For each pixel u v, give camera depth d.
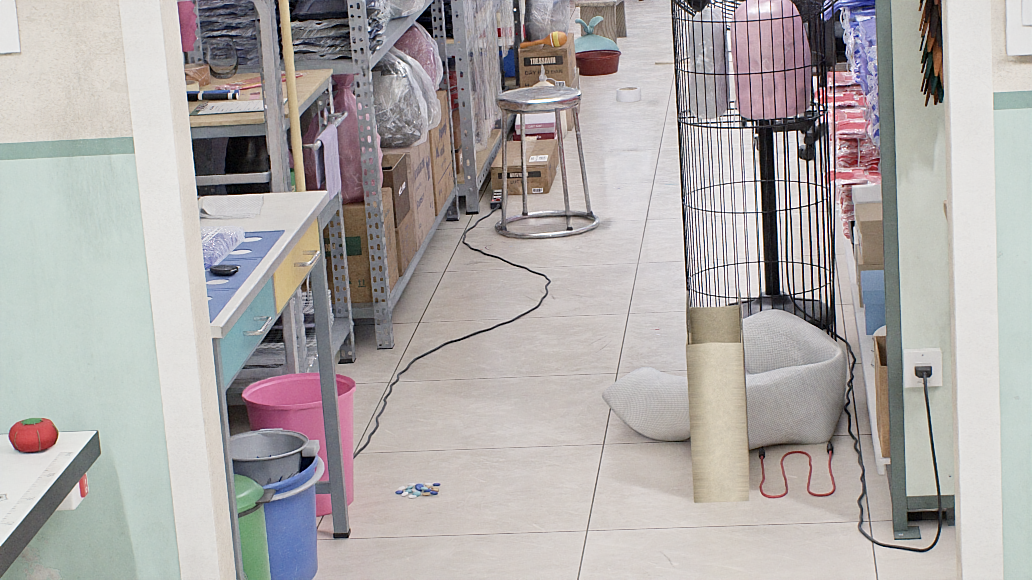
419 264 7.826
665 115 10.048
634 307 7.129
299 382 5.683
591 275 7.533
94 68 3.568
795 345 6.001
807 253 7.615
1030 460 3.587
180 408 3.684
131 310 3.655
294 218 4.995
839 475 5.572
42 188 3.621
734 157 9.125
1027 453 3.585
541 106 7.977
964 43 3.442
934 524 5.224
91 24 3.552
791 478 5.575
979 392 3.566
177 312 3.646
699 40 6.251
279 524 5.034
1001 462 3.592
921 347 5.086
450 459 5.878
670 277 7.441
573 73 10.059
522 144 8.268
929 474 5.153
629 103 10.373
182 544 3.738
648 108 10.229
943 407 5.114
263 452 5.274
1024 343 3.545
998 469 3.592
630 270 7.560
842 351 5.883
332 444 5.342
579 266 7.655
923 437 5.134
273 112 5.838
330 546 5.349
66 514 3.747
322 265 5.243
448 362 6.700
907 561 5.026
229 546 3.815
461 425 6.136
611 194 8.646
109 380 3.686
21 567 3.776
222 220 5.024
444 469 5.808
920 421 5.126
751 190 8.552
